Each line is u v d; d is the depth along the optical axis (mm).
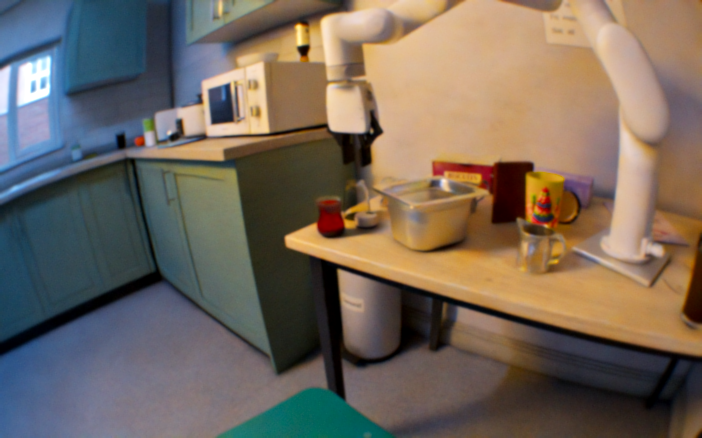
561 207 694
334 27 568
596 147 845
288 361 1365
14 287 1216
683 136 605
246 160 1058
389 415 1097
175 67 2291
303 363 1393
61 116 1713
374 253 628
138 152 1548
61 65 1578
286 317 1317
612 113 772
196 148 1103
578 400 971
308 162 1268
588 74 782
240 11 1180
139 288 2013
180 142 1442
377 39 554
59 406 936
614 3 606
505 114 1014
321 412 616
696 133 559
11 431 576
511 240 634
